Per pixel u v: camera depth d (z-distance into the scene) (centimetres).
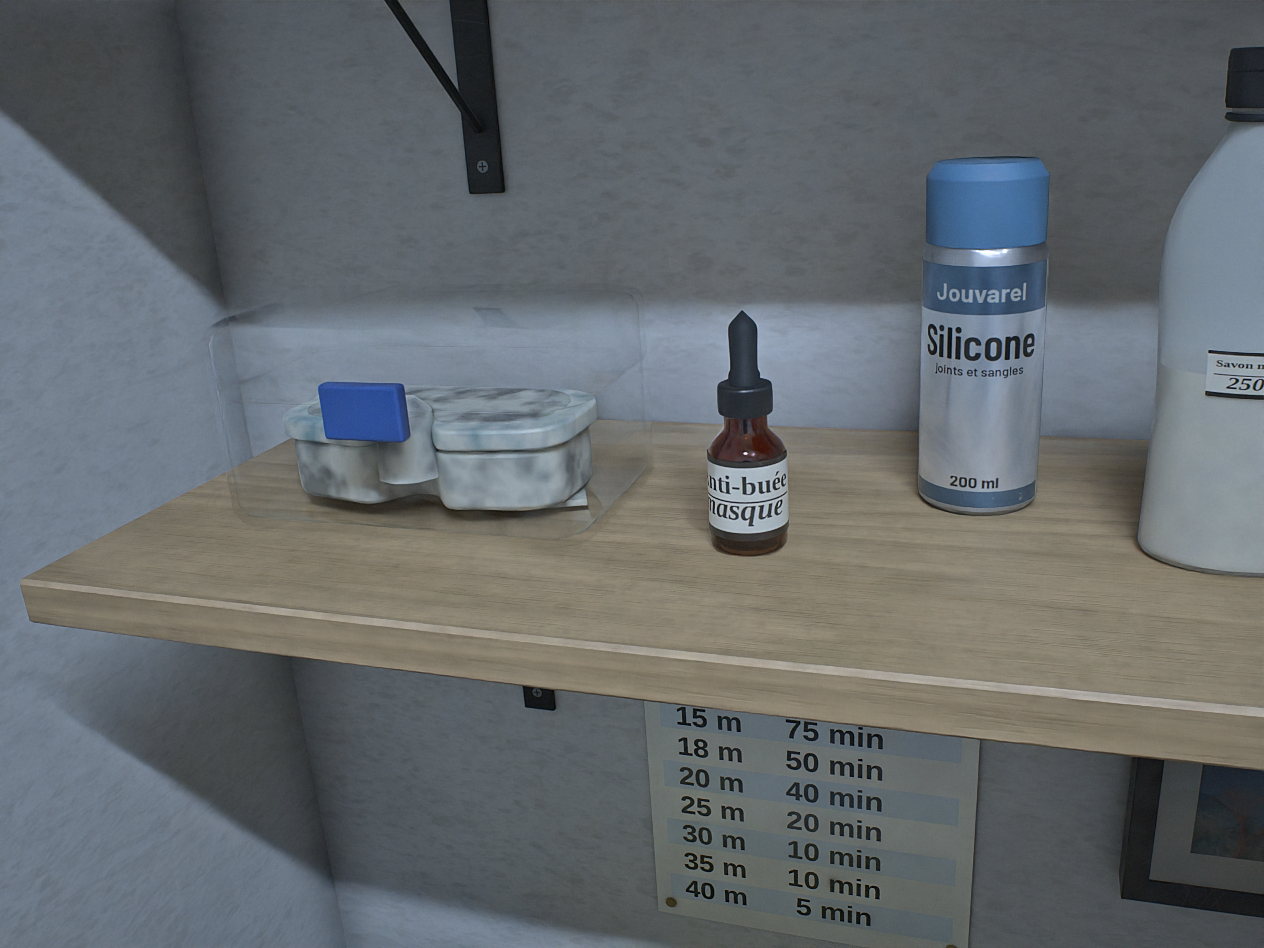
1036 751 65.3
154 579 48.2
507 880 82.4
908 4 54.3
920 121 56.0
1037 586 42.2
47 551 60.5
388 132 65.5
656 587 44.4
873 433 61.1
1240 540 41.0
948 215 45.6
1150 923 66.6
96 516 63.7
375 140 66.0
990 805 67.5
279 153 68.4
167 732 70.1
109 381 64.2
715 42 57.9
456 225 66.1
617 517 51.8
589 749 75.8
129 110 64.4
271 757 80.3
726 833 74.2
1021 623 39.5
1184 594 40.7
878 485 53.5
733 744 71.7
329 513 54.7
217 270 72.4
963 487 48.7
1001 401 47.1
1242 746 33.7
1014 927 69.8
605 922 80.7
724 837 74.4
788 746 70.4
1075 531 46.8
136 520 55.5
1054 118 53.9
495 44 61.7
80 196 61.3
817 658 38.2
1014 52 53.5
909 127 56.3
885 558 45.6
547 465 50.5
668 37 58.6
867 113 56.7
